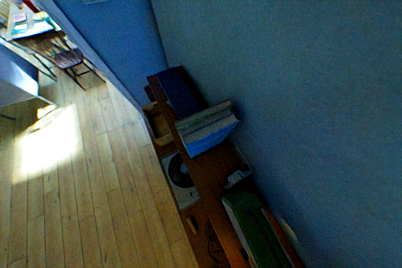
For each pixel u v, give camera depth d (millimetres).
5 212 1449
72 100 2073
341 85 138
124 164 1706
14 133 1819
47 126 1879
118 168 1683
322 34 134
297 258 397
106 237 1394
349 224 199
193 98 549
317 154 198
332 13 122
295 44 161
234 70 297
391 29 98
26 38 1347
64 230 1405
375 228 168
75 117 1954
